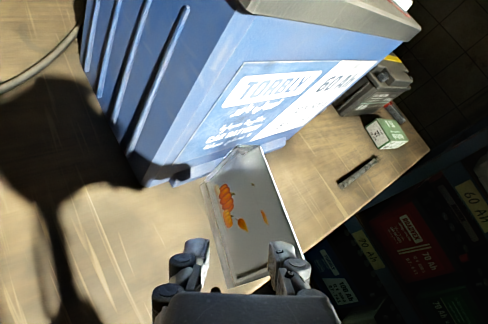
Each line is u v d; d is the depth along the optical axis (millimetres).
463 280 795
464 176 695
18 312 157
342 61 220
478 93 952
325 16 141
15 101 226
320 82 238
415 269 875
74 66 276
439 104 1062
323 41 171
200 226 253
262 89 187
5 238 174
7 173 195
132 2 174
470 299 758
